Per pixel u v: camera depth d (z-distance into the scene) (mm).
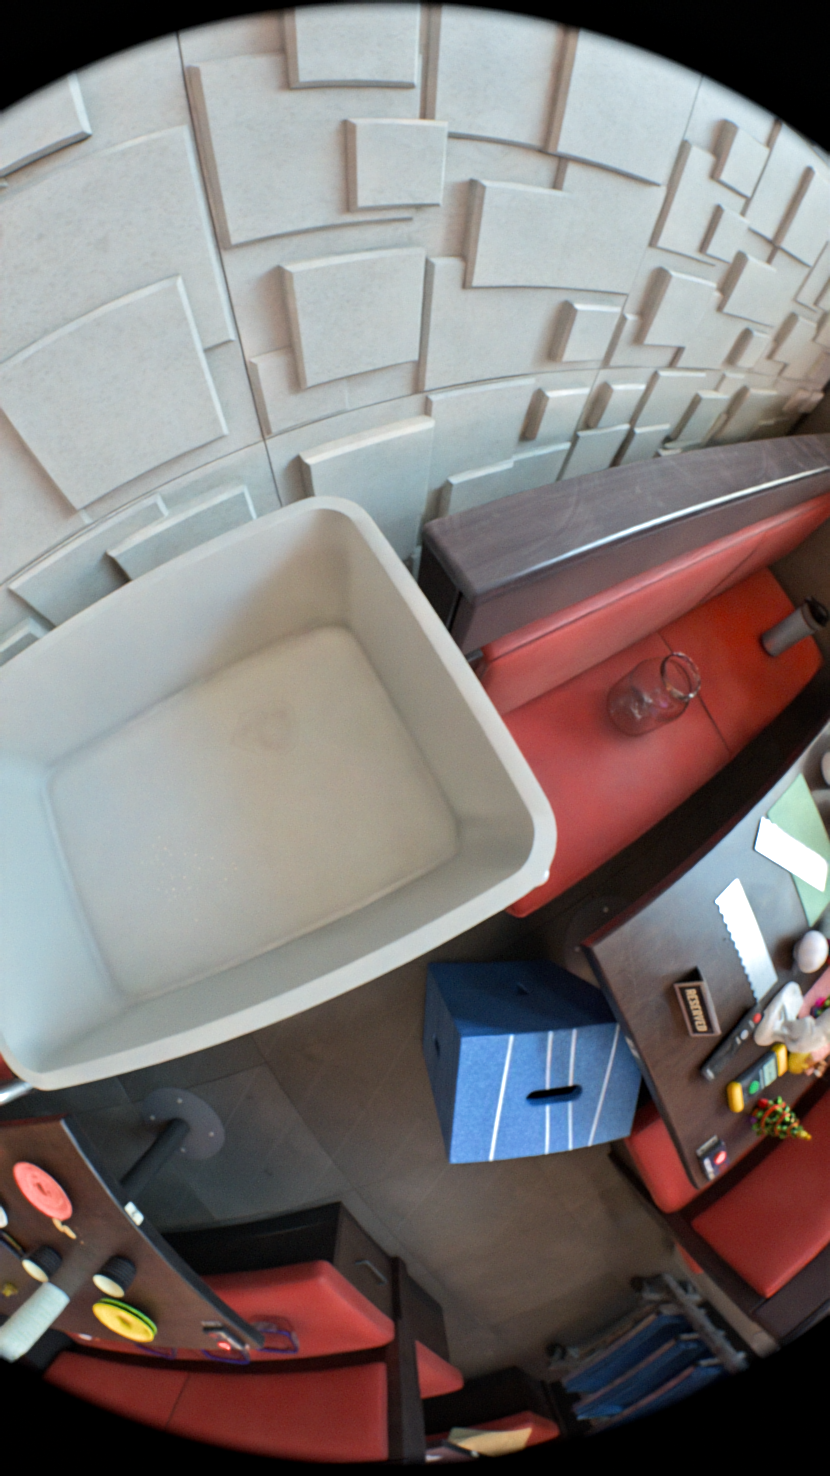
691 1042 538
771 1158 547
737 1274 280
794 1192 387
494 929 1284
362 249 230
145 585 338
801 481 507
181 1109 1077
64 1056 259
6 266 109
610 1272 809
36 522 316
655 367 478
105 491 327
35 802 432
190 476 388
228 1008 267
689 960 580
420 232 227
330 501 361
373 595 391
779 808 644
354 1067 1158
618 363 447
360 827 454
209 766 469
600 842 912
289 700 490
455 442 510
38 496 294
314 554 410
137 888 431
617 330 390
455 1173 1036
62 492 299
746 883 612
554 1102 638
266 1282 583
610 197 191
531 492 412
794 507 655
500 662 539
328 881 438
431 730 409
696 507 422
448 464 547
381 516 573
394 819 456
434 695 363
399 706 471
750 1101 486
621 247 256
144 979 403
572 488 417
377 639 439
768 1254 271
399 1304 657
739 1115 480
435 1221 967
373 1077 1149
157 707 485
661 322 366
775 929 585
